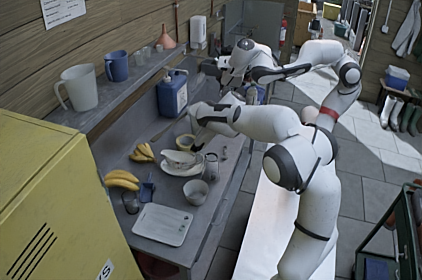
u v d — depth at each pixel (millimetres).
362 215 2144
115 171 1233
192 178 1304
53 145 447
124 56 984
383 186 2398
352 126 3184
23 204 358
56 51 827
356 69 971
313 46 1009
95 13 949
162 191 1239
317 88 3943
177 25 1612
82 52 955
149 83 1539
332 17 8165
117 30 1118
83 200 512
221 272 1806
